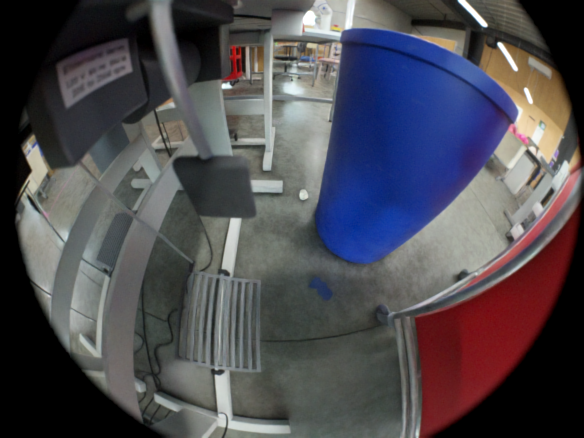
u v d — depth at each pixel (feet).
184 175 0.439
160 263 1.595
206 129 1.793
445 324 0.580
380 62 0.629
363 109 0.870
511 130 2.923
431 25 14.789
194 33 0.622
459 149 0.584
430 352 0.558
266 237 2.121
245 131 4.064
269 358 1.072
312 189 2.804
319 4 3.084
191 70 0.685
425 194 0.860
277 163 3.220
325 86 8.692
